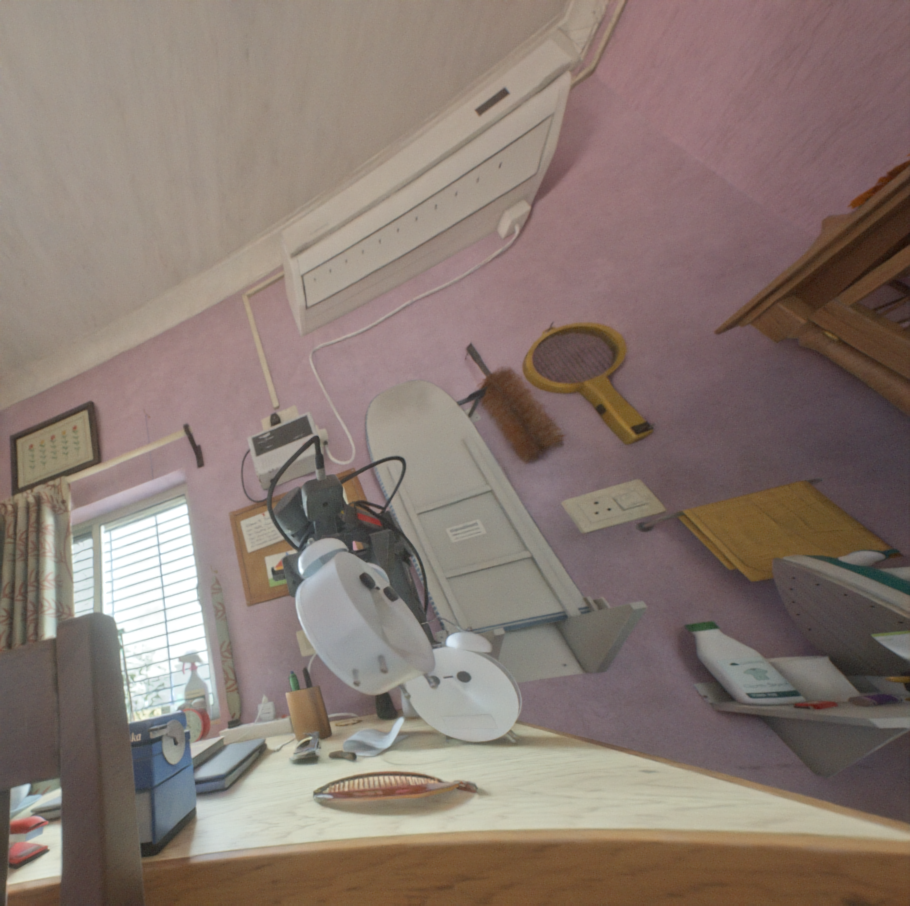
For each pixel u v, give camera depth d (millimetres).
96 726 193
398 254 1144
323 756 438
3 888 201
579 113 1190
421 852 190
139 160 1217
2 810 208
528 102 1009
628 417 834
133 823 201
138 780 271
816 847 159
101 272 1442
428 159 1059
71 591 1187
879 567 678
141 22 1040
